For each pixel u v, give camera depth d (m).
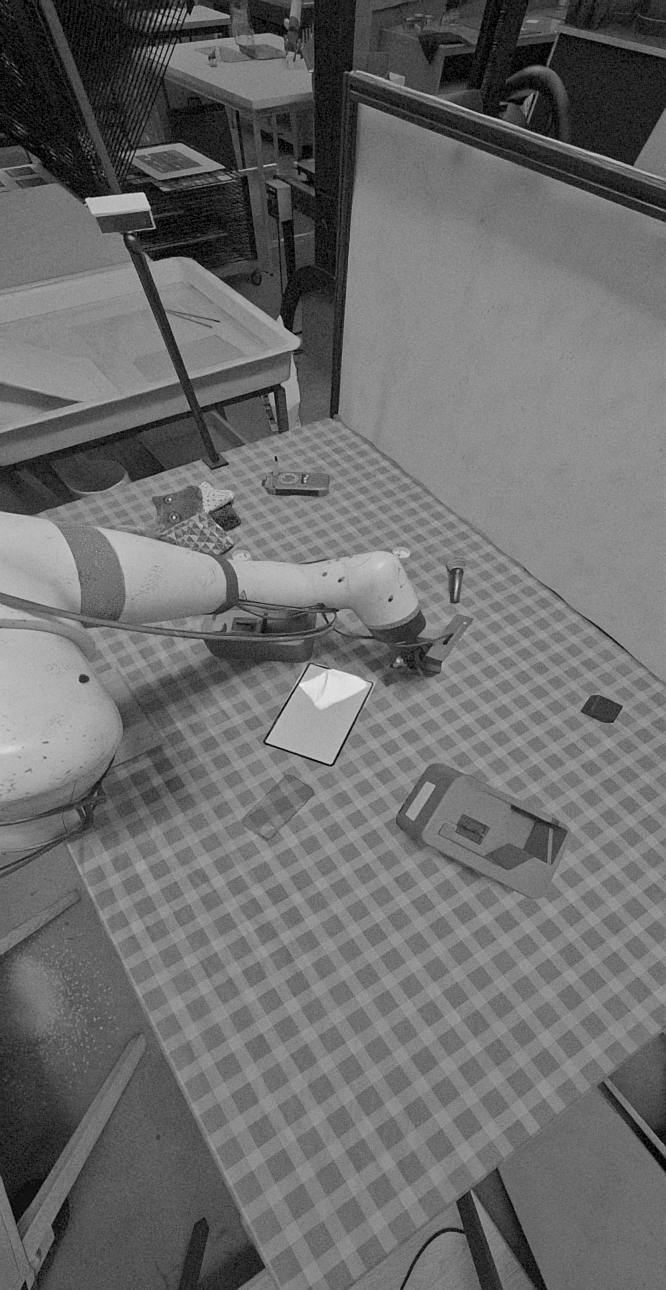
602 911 0.586
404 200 0.560
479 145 0.439
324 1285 0.437
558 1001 0.541
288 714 0.702
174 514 0.825
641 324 0.442
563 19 2.918
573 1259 0.781
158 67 2.511
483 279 0.541
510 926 0.577
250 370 1.210
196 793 0.652
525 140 0.407
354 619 0.792
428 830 0.529
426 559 0.856
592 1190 0.859
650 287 0.417
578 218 0.427
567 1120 0.996
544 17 2.958
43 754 0.158
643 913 0.585
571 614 0.800
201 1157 1.057
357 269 0.700
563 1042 0.524
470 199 0.495
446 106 0.448
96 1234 0.999
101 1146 1.064
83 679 0.207
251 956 0.560
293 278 2.108
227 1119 0.491
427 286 0.613
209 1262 0.981
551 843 0.541
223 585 0.381
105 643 0.766
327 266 1.870
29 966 1.227
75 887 1.317
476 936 0.572
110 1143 1.067
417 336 0.687
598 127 1.753
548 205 0.440
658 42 1.532
